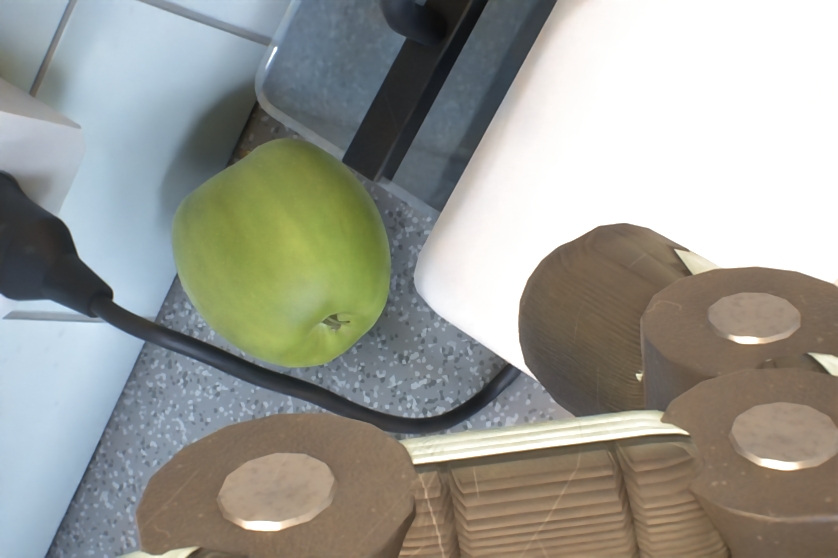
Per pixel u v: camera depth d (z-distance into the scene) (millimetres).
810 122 348
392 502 123
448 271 385
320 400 564
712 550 121
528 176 377
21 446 731
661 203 362
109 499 780
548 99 376
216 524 122
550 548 121
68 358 728
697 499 122
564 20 377
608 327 178
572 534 121
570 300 184
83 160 669
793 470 123
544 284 188
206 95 719
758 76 354
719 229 356
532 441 129
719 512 121
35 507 764
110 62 654
